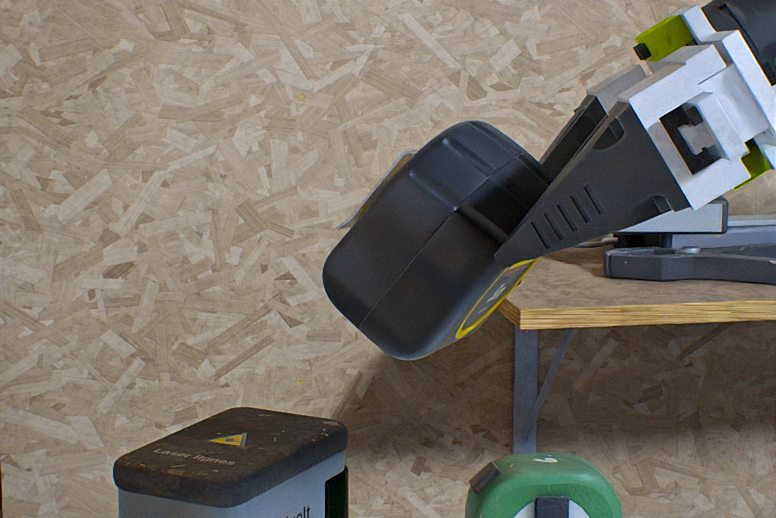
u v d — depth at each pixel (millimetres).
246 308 1756
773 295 1569
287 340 1769
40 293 1717
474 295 598
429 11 1735
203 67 1705
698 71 543
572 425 1840
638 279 1633
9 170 1690
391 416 1803
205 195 1728
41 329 1723
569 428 1840
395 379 1797
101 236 1717
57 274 1716
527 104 1769
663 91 544
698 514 1884
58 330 1726
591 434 1846
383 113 1745
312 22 1716
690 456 1871
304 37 1717
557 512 836
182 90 1706
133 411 1754
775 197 1835
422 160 603
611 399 1843
